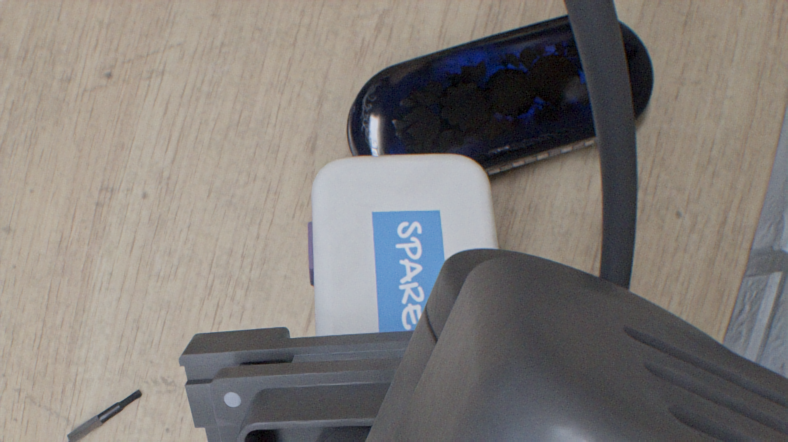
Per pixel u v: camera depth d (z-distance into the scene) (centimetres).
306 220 34.6
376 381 17.2
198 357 20.0
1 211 36.8
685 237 31.7
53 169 36.0
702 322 32.3
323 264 22.5
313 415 16.4
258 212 34.8
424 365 7.6
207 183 34.9
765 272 33.3
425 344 7.7
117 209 35.9
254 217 34.9
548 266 9.4
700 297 32.1
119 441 38.1
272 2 32.7
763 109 29.7
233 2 33.0
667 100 30.6
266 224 34.9
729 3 28.9
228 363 20.2
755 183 30.5
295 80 33.3
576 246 32.7
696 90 30.2
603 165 9.8
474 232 21.9
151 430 37.7
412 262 22.0
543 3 30.7
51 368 38.0
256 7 32.9
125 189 35.6
